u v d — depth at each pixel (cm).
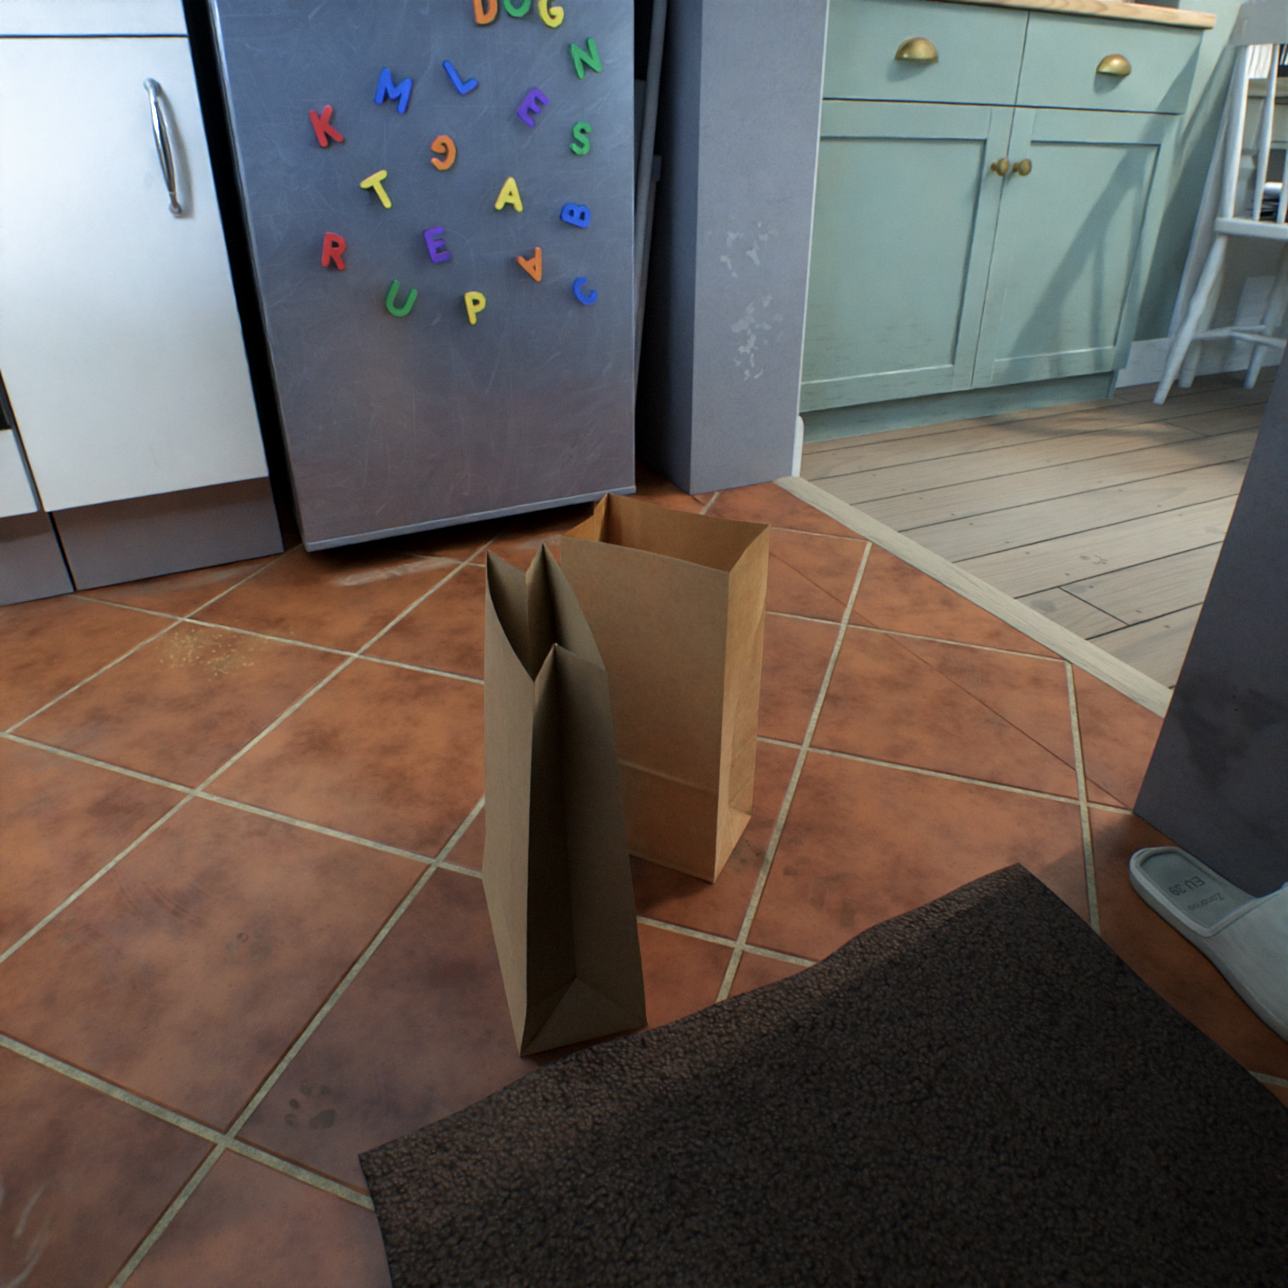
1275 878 79.4
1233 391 241.0
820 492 170.1
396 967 75.8
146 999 72.4
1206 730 82.9
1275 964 69.3
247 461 133.2
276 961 76.1
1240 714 79.5
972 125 175.3
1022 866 84.0
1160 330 241.2
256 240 114.5
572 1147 61.3
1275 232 193.8
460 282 128.2
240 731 105.0
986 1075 65.9
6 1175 59.6
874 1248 55.7
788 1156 61.0
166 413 125.4
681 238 151.9
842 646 122.0
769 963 76.3
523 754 57.2
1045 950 75.7
